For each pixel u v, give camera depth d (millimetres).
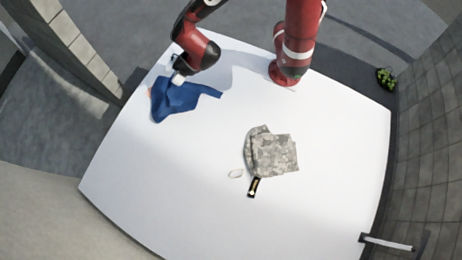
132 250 606
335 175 787
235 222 712
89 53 945
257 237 678
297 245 648
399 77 2028
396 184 1400
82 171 1583
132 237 723
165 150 858
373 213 673
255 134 867
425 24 3052
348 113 932
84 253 385
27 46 2670
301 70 611
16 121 1814
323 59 2225
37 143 1683
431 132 1136
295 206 734
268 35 2394
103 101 1963
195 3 487
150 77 1044
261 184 787
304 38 468
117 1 2955
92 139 1751
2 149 1570
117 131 897
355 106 951
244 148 855
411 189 1135
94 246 463
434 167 940
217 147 866
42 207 422
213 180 798
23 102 1974
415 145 1335
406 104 1723
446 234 457
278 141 869
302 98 976
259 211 732
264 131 896
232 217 723
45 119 1846
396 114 1859
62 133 1767
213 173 812
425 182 984
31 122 1817
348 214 691
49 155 1628
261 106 957
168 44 2338
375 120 908
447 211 570
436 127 1077
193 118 931
